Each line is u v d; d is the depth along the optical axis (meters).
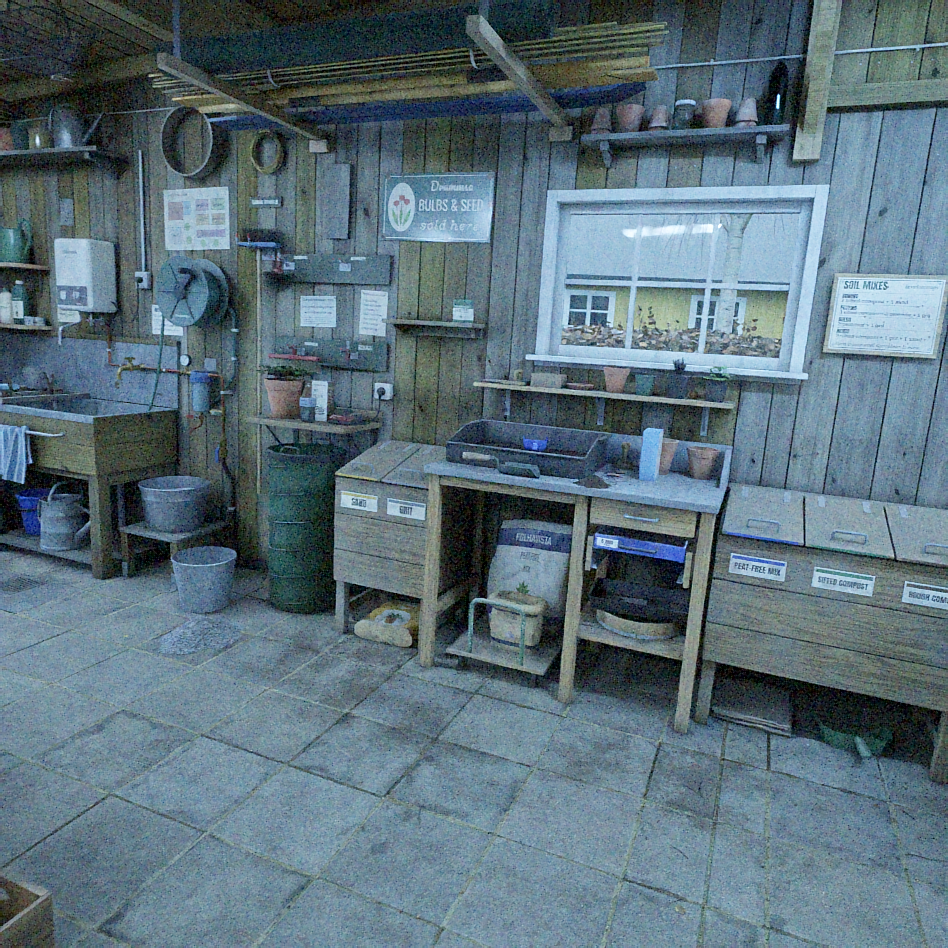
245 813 2.014
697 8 2.700
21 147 3.978
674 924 1.718
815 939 1.699
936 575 2.248
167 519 3.652
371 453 3.229
